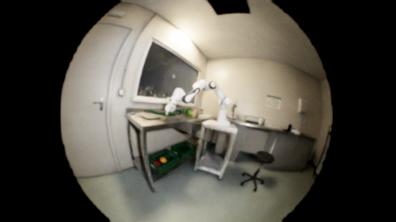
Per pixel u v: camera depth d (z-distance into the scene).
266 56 1.299
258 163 1.418
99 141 0.510
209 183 0.973
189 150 1.387
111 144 0.658
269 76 1.465
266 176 0.934
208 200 0.661
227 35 1.149
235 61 1.915
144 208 0.362
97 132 0.494
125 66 0.680
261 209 0.307
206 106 2.440
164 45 1.065
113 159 0.664
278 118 1.408
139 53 0.770
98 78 0.418
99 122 0.523
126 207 0.243
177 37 1.185
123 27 0.348
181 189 0.811
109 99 0.608
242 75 1.861
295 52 0.477
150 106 1.155
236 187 0.853
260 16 0.324
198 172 1.211
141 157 1.027
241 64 1.838
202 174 1.169
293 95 1.106
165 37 0.987
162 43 1.010
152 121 0.696
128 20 0.319
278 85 1.352
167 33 0.977
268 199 0.417
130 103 0.876
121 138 0.802
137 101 0.928
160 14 0.620
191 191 0.800
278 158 0.973
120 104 0.756
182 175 1.090
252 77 1.724
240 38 1.113
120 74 0.660
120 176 0.634
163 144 1.495
